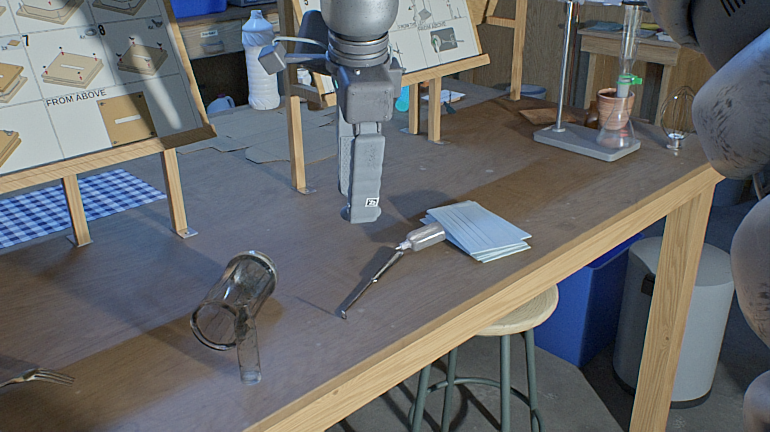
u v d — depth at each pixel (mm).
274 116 1831
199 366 885
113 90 992
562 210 1284
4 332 962
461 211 1236
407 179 1432
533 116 1781
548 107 1870
